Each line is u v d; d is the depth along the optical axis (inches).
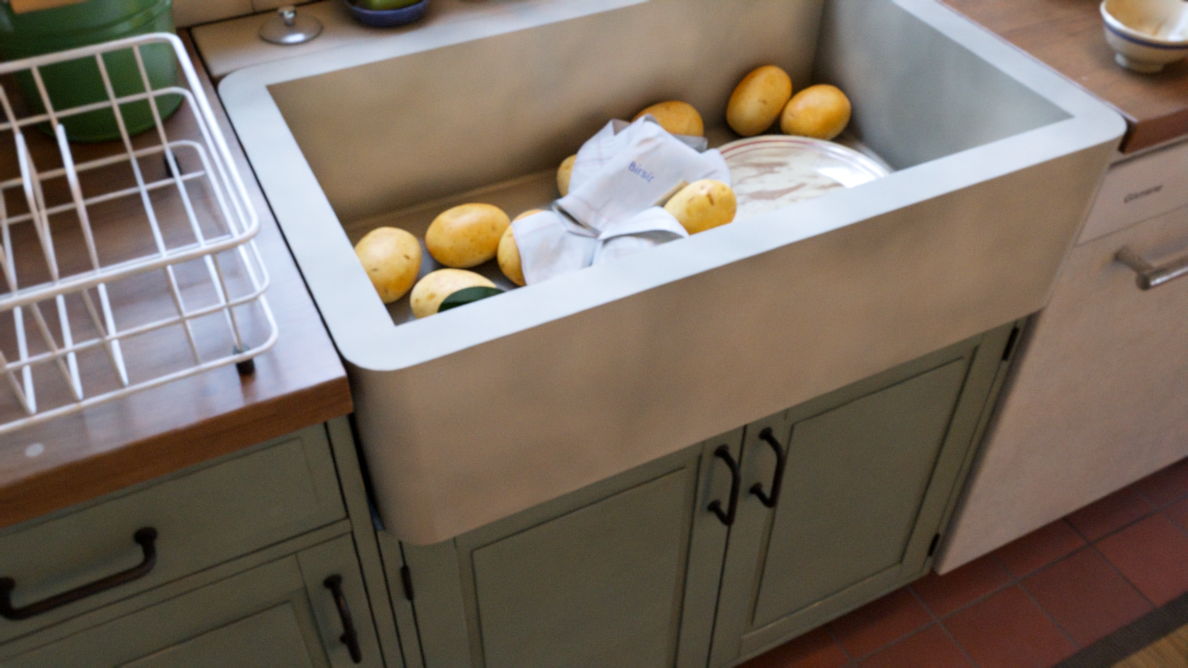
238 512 33.26
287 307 32.14
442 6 47.33
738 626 55.50
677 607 51.44
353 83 43.80
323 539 36.05
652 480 43.33
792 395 41.03
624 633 50.31
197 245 33.05
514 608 44.45
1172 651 63.59
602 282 33.15
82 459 27.64
